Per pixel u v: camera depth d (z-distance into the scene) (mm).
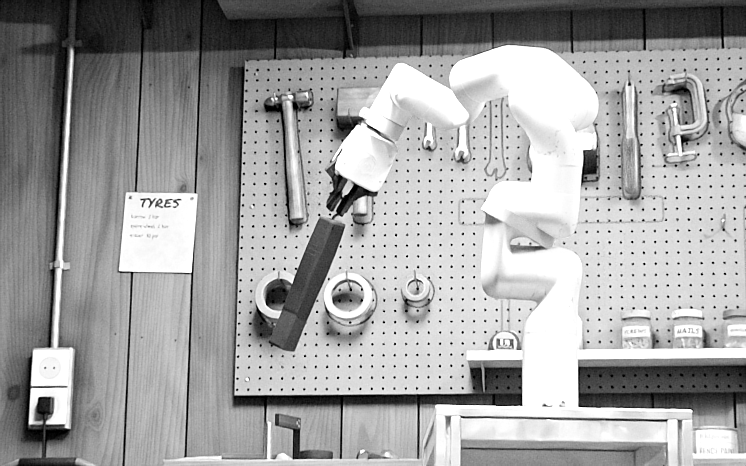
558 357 3395
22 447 4563
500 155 4593
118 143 4727
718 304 4452
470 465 3543
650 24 4664
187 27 4784
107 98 4759
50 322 4632
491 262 3424
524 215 3414
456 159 4602
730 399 4422
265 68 4708
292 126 4634
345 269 4563
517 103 3447
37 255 4677
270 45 4750
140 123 4734
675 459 3212
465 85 3611
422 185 4594
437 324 4507
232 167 4682
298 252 4585
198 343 4582
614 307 4475
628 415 3227
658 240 4503
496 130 4610
